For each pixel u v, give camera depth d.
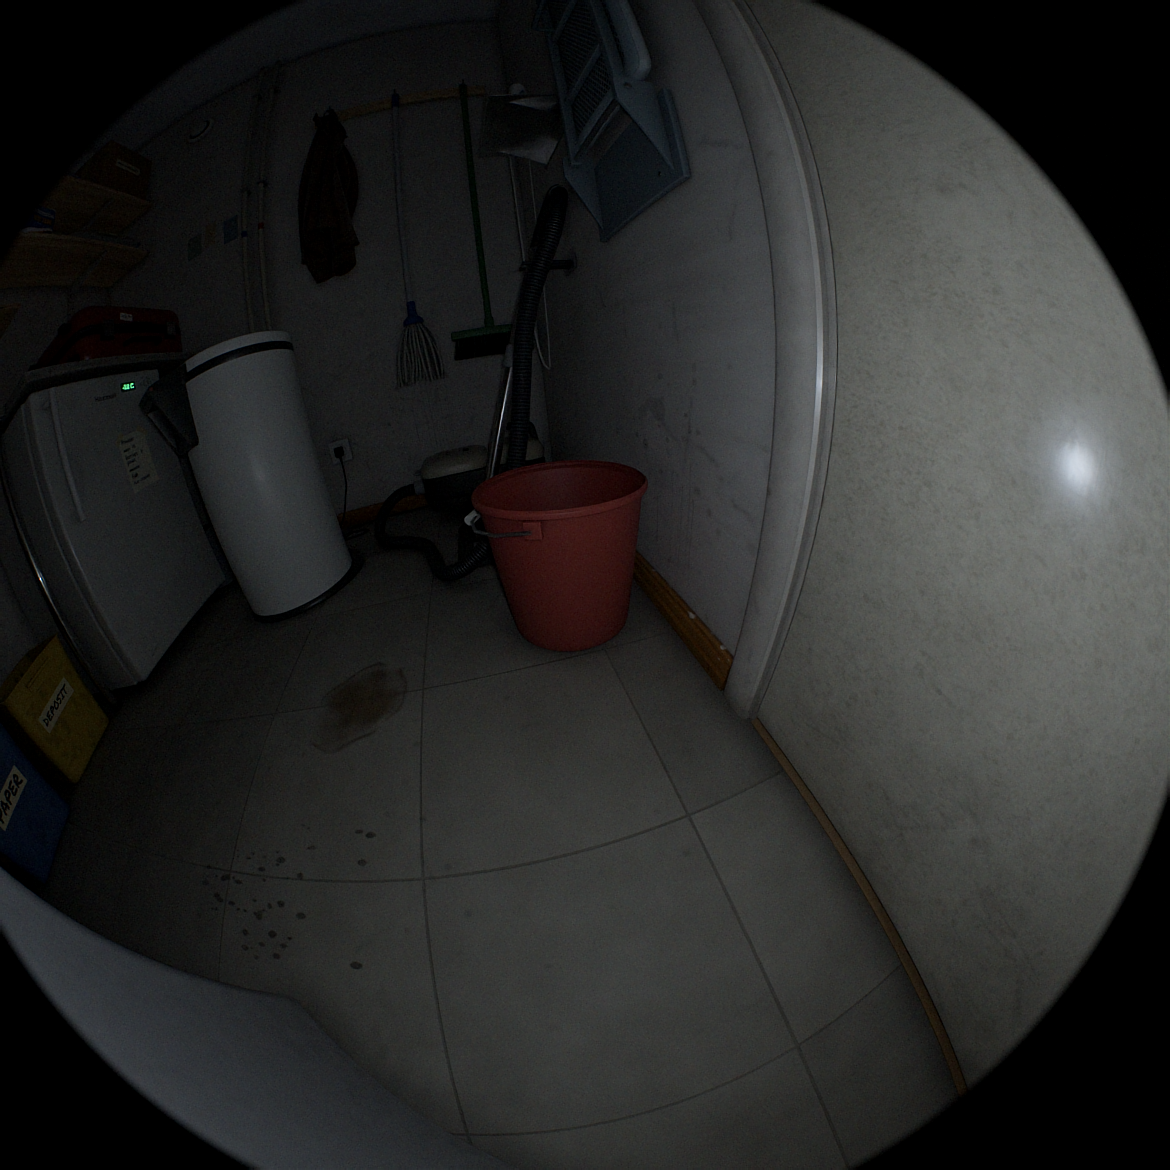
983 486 0.110
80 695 0.358
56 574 0.309
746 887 0.263
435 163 0.640
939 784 0.152
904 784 0.188
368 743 0.471
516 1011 0.186
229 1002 0.078
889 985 0.104
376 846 0.338
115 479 0.454
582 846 0.336
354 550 1.069
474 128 0.565
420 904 0.282
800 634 0.325
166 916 0.167
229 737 0.466
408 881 0.304
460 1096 0.099
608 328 0.588
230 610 0.865
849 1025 0.090
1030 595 0.086
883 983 0.110
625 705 0.497
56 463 0.237
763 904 0.242
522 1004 0.193
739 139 0.130
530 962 0.231
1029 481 0.075
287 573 0.744
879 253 0.106
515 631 0.663
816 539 0.281
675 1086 0.099
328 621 0.754
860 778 0.243
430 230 0.811
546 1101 0.099
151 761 0.387
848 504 0.234
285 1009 0.122
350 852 0.328
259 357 0.520
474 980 0.214
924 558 0.170
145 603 0.577
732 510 0.408
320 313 0.875
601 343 0.641
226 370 0.470
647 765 0.413
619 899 0.281
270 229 0.600
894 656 0.208
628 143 0.247
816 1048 0.085
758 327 0.264
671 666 0.548
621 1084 0.111
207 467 0.547
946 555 0.151
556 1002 0.194
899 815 0.188
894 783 0.200
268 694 0.560
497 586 0.800
